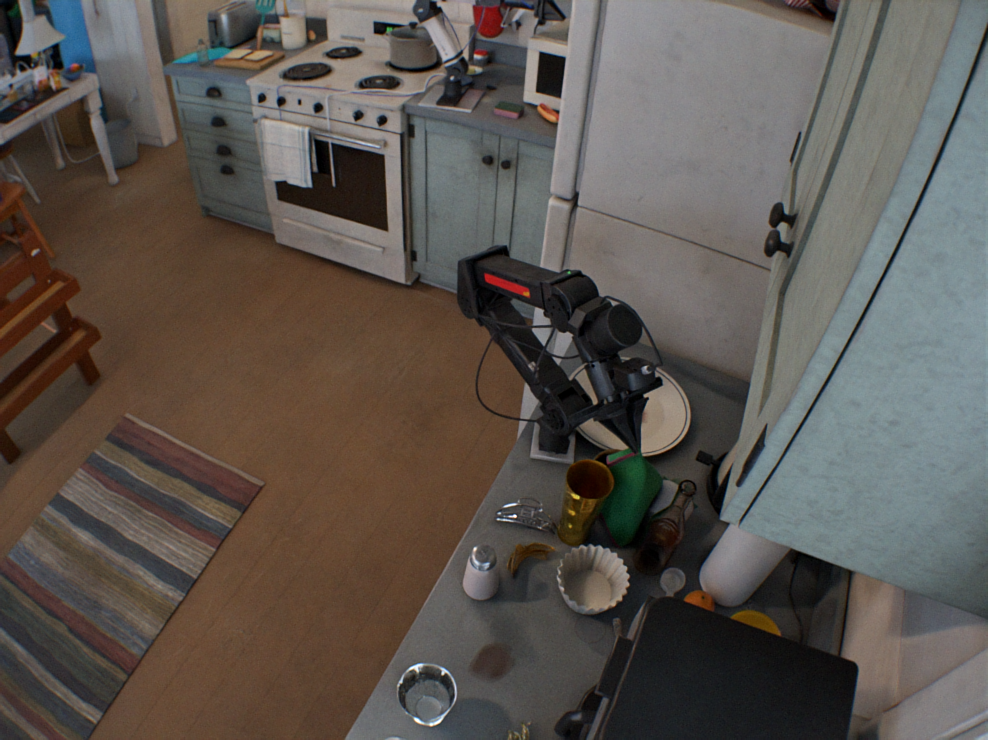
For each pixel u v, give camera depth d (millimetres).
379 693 877
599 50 1049
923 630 618
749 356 1327
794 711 567
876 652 718
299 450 2291
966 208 296
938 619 594
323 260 3064
